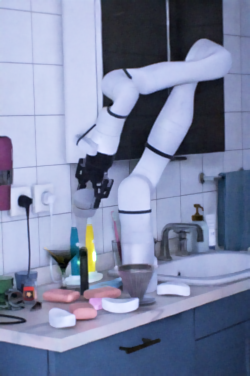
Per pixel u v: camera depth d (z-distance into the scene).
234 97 3.507
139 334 2.265
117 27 2.653
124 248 2.467
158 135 2.427
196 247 3.078
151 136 2.451
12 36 2.519
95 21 2.607
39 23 2.606
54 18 2.657
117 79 2.224
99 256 2.832
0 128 2.492
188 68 2.322
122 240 2.474
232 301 2.632
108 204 2.889
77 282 2.614
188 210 3.266
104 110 2.261
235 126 3.519
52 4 2.649
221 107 3.138
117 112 2.236
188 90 2.433
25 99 2.568
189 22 2.961
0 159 2.361
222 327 2.590
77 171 2.388
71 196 2.742
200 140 3.035
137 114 2.745
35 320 2.160
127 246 2.458
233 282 2.588
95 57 2.612
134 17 2.719
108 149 2.282
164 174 3.137
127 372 2.229
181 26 2.924
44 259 2.652
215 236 3.211
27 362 2.058
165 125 2.417
